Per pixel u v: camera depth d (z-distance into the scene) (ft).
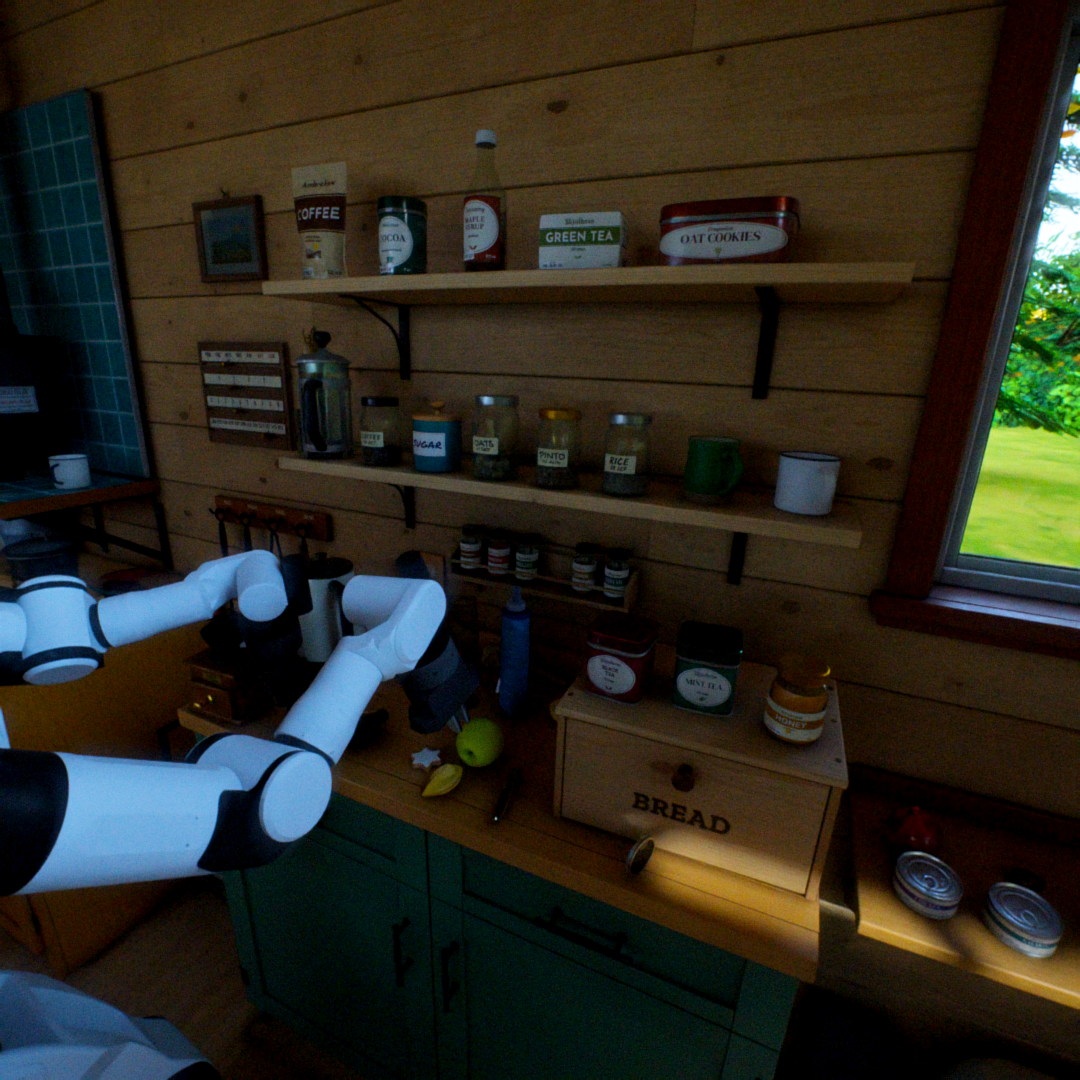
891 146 2.572
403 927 3.061
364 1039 3.708
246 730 3.249
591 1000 2.712
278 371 4.374
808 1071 3.339
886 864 2.833
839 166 2.673
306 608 2.977
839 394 2.927
